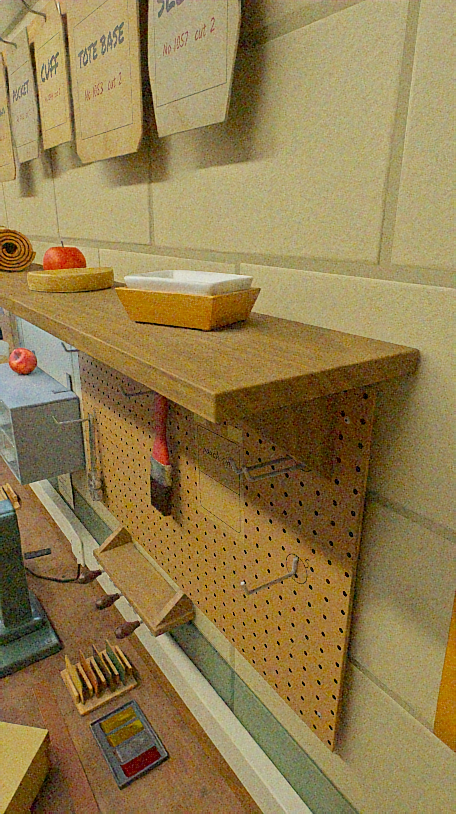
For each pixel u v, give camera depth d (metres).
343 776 0.665
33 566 1.501
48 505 1.602
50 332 0.586
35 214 1.250
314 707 0.644
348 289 0.500
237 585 0.743
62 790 0.911
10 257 1.075
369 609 0.563
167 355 0.414
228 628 0.793
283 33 0.505
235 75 0.571
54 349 1.342
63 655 1.194
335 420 0.512
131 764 0.951
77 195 1.008
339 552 0.548
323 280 0.524
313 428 0.495
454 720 0.415
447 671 0.411
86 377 1.103
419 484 0.476
